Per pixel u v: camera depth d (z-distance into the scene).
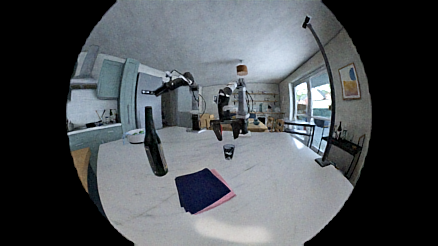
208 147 0.447
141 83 1.042
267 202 0.105
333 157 0.418
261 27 0.714
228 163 0.296
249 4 0.369
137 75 0.981
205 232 0.052
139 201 0.071
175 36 0.887
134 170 0.163
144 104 1.163
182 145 0.454
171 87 0.385
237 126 0.378
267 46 1.133
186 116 2.699
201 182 0.186
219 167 0.272
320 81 0.903
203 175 0.217
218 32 0.938
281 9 0.280
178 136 0.614
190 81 0.431
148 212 0.057
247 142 0.497
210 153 0.379
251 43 1.152
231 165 0.281
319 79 0.922
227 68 2.385
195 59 1.774
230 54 1.614
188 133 0.711
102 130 0.415
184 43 1.123
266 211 0.083
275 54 1.317
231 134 0.685
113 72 0.581
